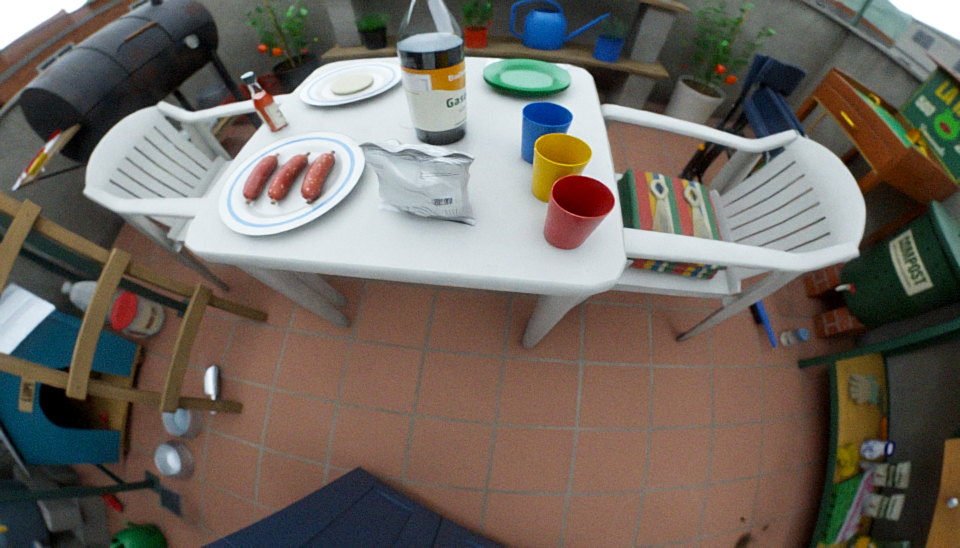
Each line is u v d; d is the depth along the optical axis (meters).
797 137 0.542
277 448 0.885
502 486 0.865
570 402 0.991
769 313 1.131
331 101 0.566
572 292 0.423
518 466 0.895
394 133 0.533
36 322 0.447
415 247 0.425
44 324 0.493
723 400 0.976
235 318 1.092
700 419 0.949
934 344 0.558
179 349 0.720
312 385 0.995
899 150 0.498
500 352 1.066
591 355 1.062
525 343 0.997
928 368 0.576
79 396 0.390
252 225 0.421
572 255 0.423
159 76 0.748
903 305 0.629
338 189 0.450
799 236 0.556
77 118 0.488
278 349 1.046
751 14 0.956
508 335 1.093
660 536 0.756
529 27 1.202
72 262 0.538
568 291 0.421
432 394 0.999
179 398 0.708
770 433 0.903
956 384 0.398
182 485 0.762
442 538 0.602
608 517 0.806
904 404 0.650
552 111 0.442
